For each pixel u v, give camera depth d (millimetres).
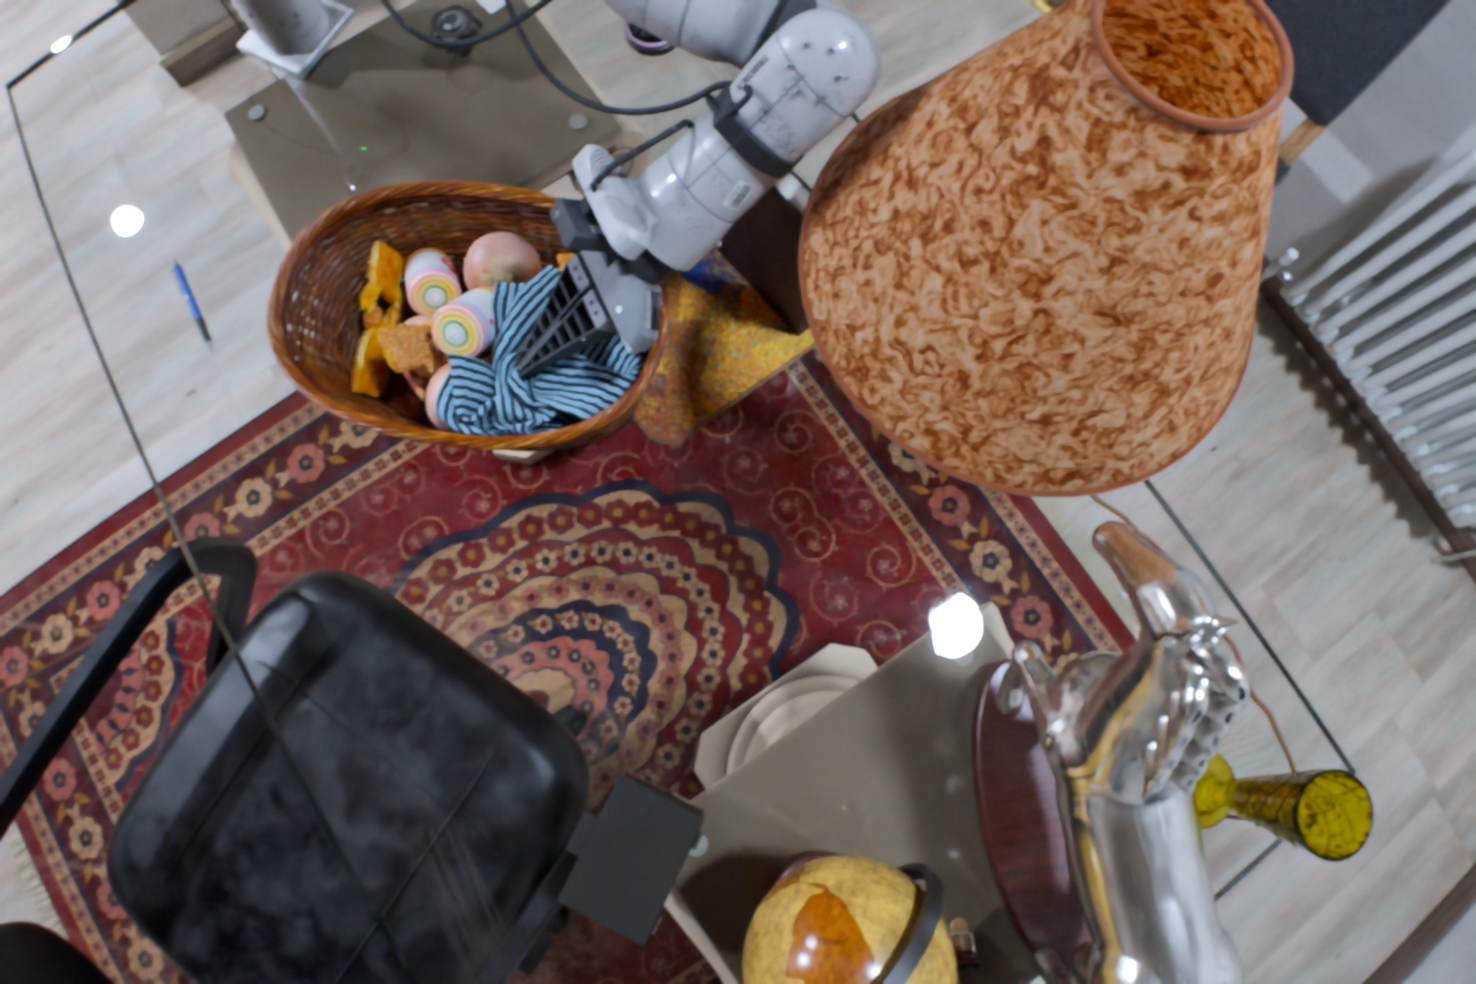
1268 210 430
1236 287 445
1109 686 508
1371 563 1576
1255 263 451
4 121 1802
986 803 735
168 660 1513
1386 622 1550
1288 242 1573
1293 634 1545
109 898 1412
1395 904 1428
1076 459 523
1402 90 1179
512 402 698
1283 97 352
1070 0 402
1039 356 466
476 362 700
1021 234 426
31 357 1658
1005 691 683
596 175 547
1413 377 1420
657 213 568
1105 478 541
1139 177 377
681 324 856
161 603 879
